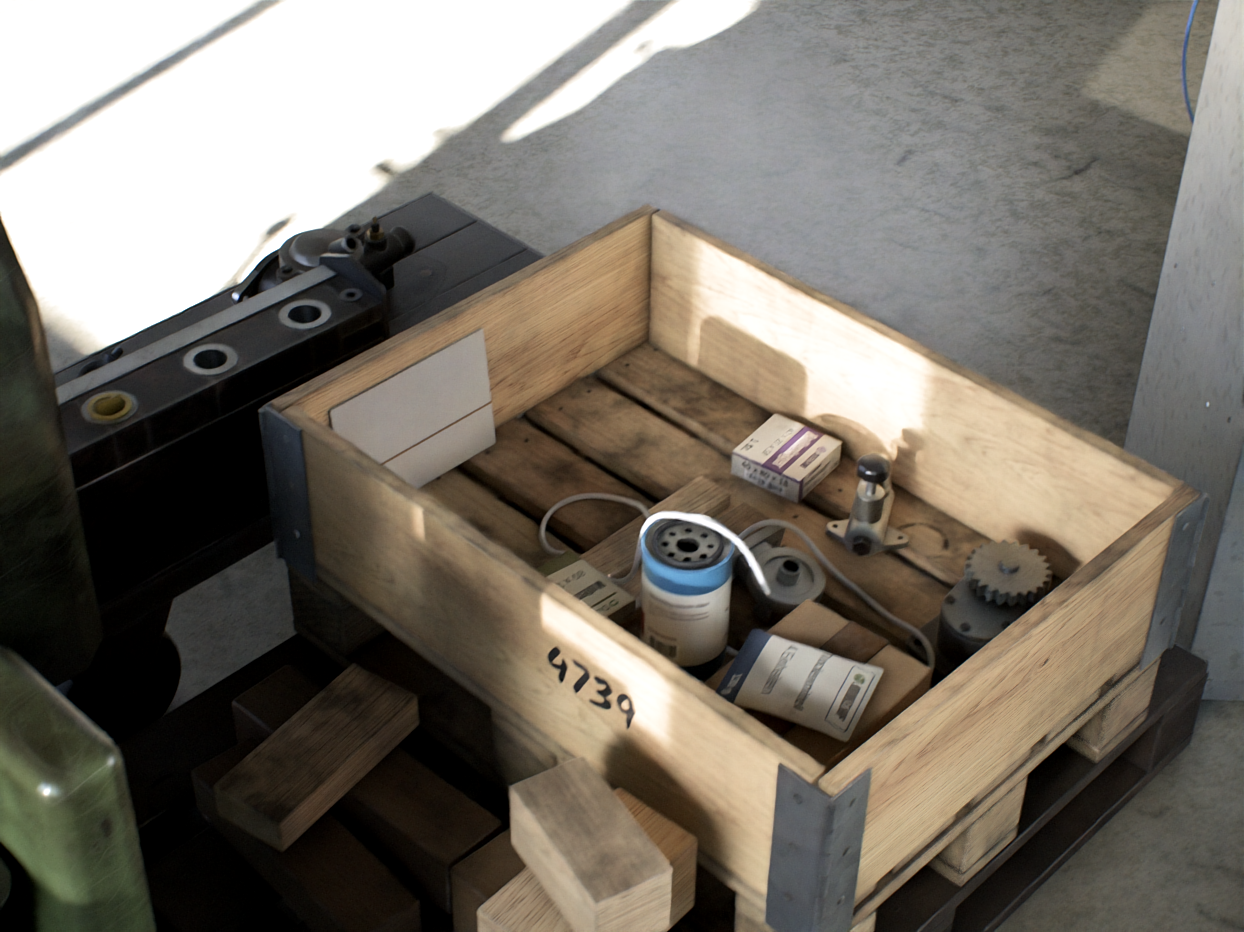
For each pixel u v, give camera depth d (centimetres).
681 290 257.5
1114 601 210.1
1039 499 229.0
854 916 197.4
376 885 207.0
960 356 315.7
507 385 250.0
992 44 397.0
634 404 256.8
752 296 248.4
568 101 376.6
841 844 186.1
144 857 219.9
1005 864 234.1
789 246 339.3
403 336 233.6
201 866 216.3
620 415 254.9
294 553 234.4
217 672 259.3
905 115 374.5
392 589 222.0
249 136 364.7
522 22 401.0
